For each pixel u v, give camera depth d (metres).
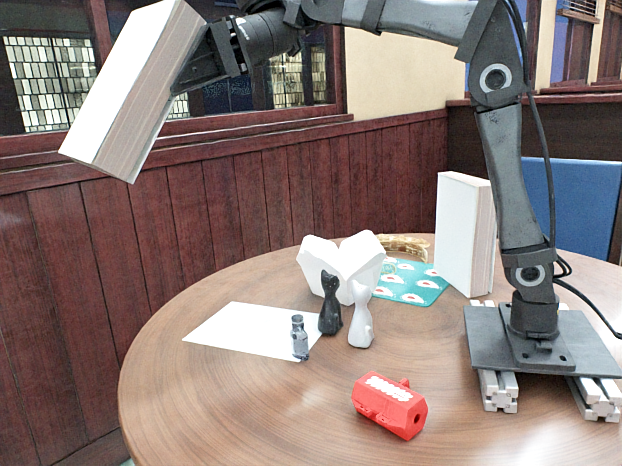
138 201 1.490
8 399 1.297
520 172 0.625
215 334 0.871
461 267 0.967
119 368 1.538
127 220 1.473
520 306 0.684
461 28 0.588
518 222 0.643
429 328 0.846
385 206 2.576
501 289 0.984
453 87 2.959
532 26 3.917
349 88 2.194
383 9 0.605
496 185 0.639
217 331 0.882
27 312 1.298
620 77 6.625
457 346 0.784
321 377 0.722
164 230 1.576
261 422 0.632
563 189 1.597
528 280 0.652
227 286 1.086
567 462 0.536
